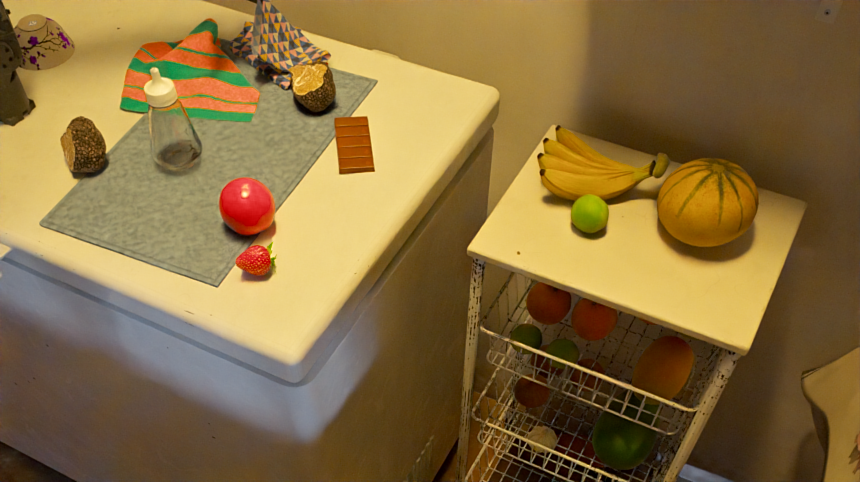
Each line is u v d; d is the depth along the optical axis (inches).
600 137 53.36
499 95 49.34
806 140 46.99
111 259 42.17
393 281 45.54
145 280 41.31
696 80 47.49
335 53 51.34
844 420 52.41
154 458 59.09
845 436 51.76
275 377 41.25
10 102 47.44
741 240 46.00
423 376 58.02
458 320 60.35
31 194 45.04
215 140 46.83
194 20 53.78
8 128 48.23
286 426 44.35
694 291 44.06
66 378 55.52
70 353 51.74
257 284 40.94
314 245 42.30
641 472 76.25
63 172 45.96
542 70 51.79
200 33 49.62
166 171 45.50
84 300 44.86
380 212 43.48
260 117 47.84
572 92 51.92
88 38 53.01
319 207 43.83
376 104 48.46
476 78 54.59
